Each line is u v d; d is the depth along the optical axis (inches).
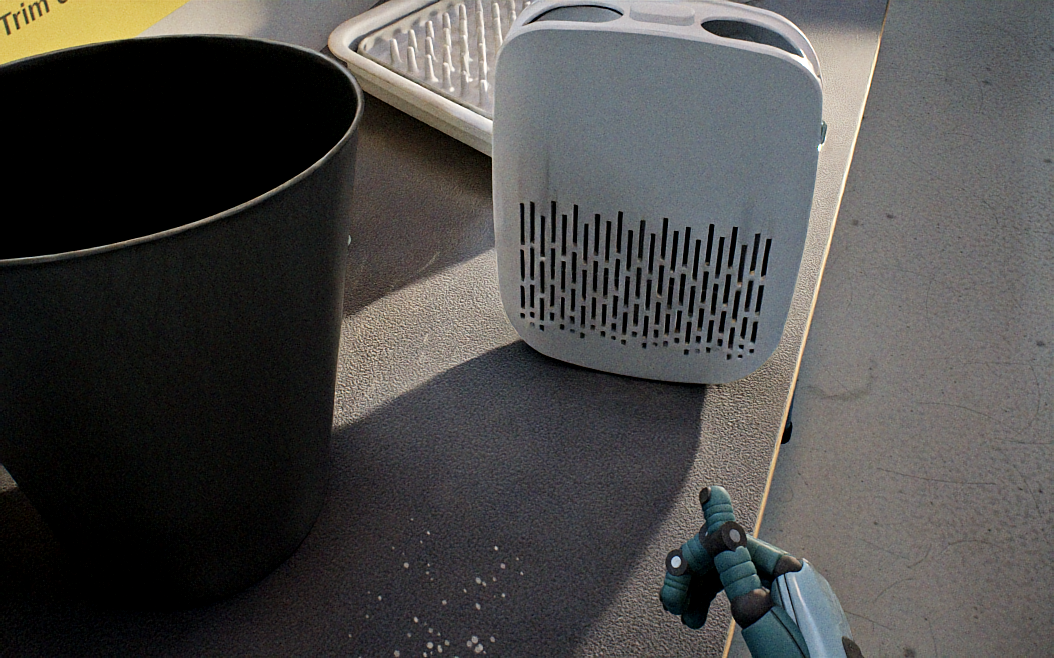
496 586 26.22
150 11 39.83
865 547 61.54
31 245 25.64
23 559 26.51
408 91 40.31
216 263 20.11
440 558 26.83
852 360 74.01
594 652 24.86
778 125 26.45
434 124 41.10
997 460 67.05
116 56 25.01
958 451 67.57
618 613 25.70
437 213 38.60
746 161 27.06
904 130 98.88
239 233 20.11
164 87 25.70
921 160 94.82
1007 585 59.72
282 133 26.13
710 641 25.16
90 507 22.85
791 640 17.61
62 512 23.22
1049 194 91.00
